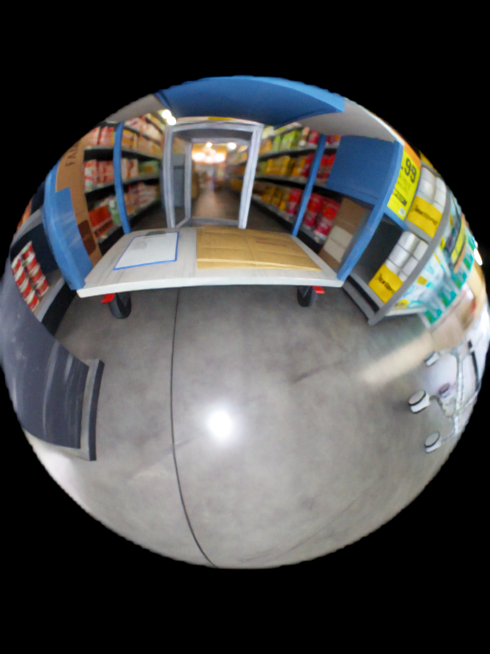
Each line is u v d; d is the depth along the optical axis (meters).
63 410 0.175
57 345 0.207
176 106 0.125
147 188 1.338
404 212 0.353
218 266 0.441
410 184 0.229
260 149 1.788
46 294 0.329
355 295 0.784
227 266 0.447
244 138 0.552
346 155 0.324
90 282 0.337
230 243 0.552
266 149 1.629
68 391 0.215
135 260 0.422
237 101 0.139
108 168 0.522
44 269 0.389
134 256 0.438
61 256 0.213
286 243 0.654
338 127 0.217
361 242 0.403
